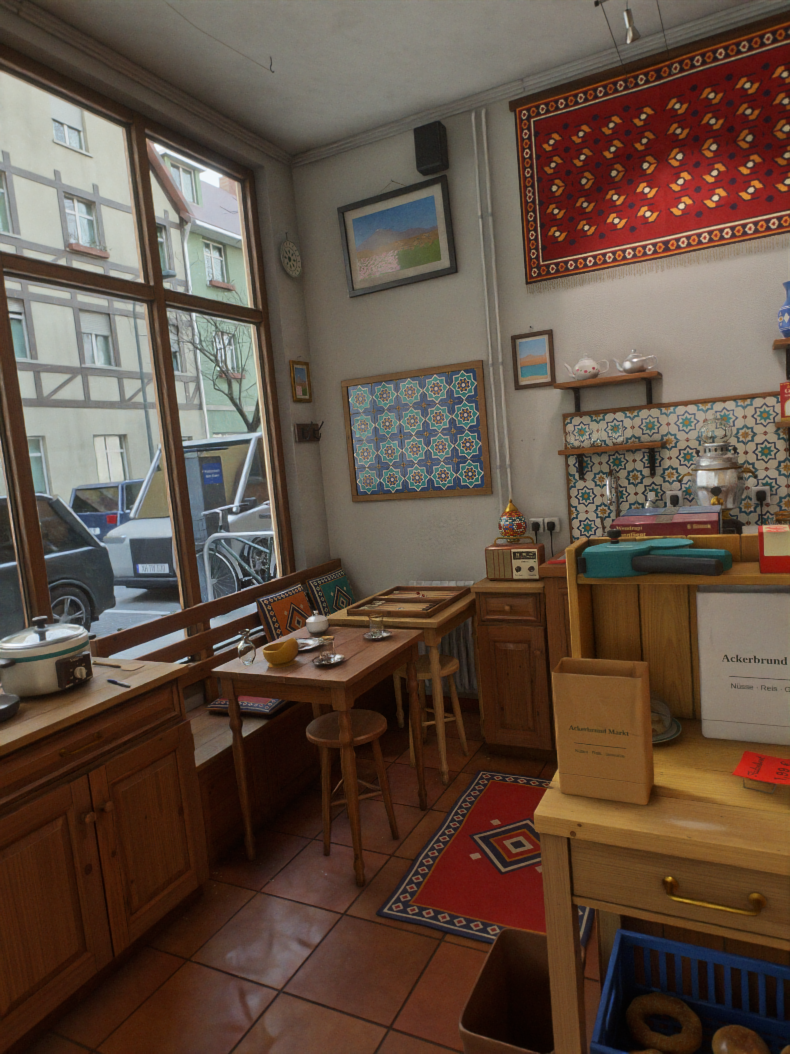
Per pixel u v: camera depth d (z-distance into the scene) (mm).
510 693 3065
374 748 2530
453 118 3359
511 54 2952
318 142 3607
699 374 3025
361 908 2190
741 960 1282
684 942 1433
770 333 2884
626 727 1047
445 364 3547
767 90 2761
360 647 2542
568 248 3185
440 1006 1776
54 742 1831
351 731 2253
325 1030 1734
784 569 1139
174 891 2163
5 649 1996
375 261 3625
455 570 3677
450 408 3556
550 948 1091
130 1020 1822
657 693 1367
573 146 3119
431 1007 1775
